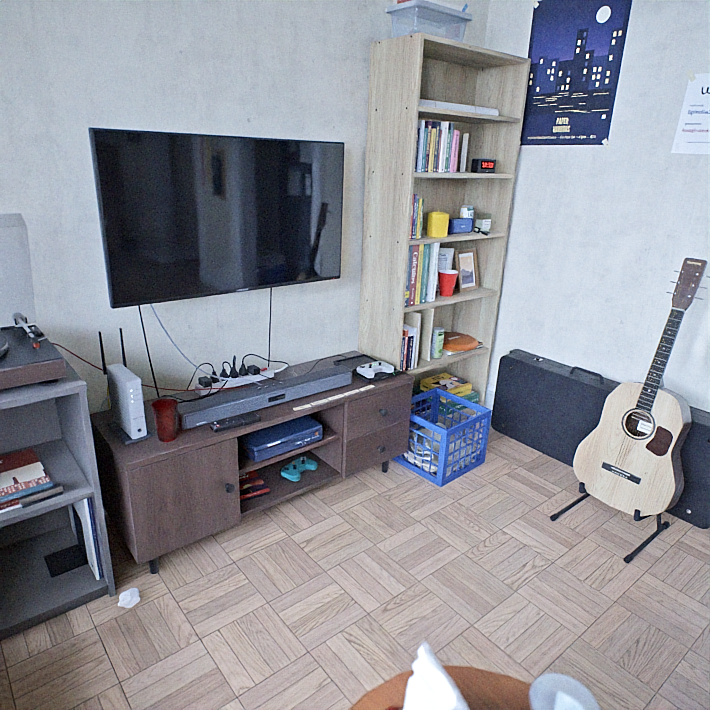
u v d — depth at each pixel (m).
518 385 2.697
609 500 2.116
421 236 2.463
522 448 2.718
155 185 1.759
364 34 2.230
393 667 1.523
